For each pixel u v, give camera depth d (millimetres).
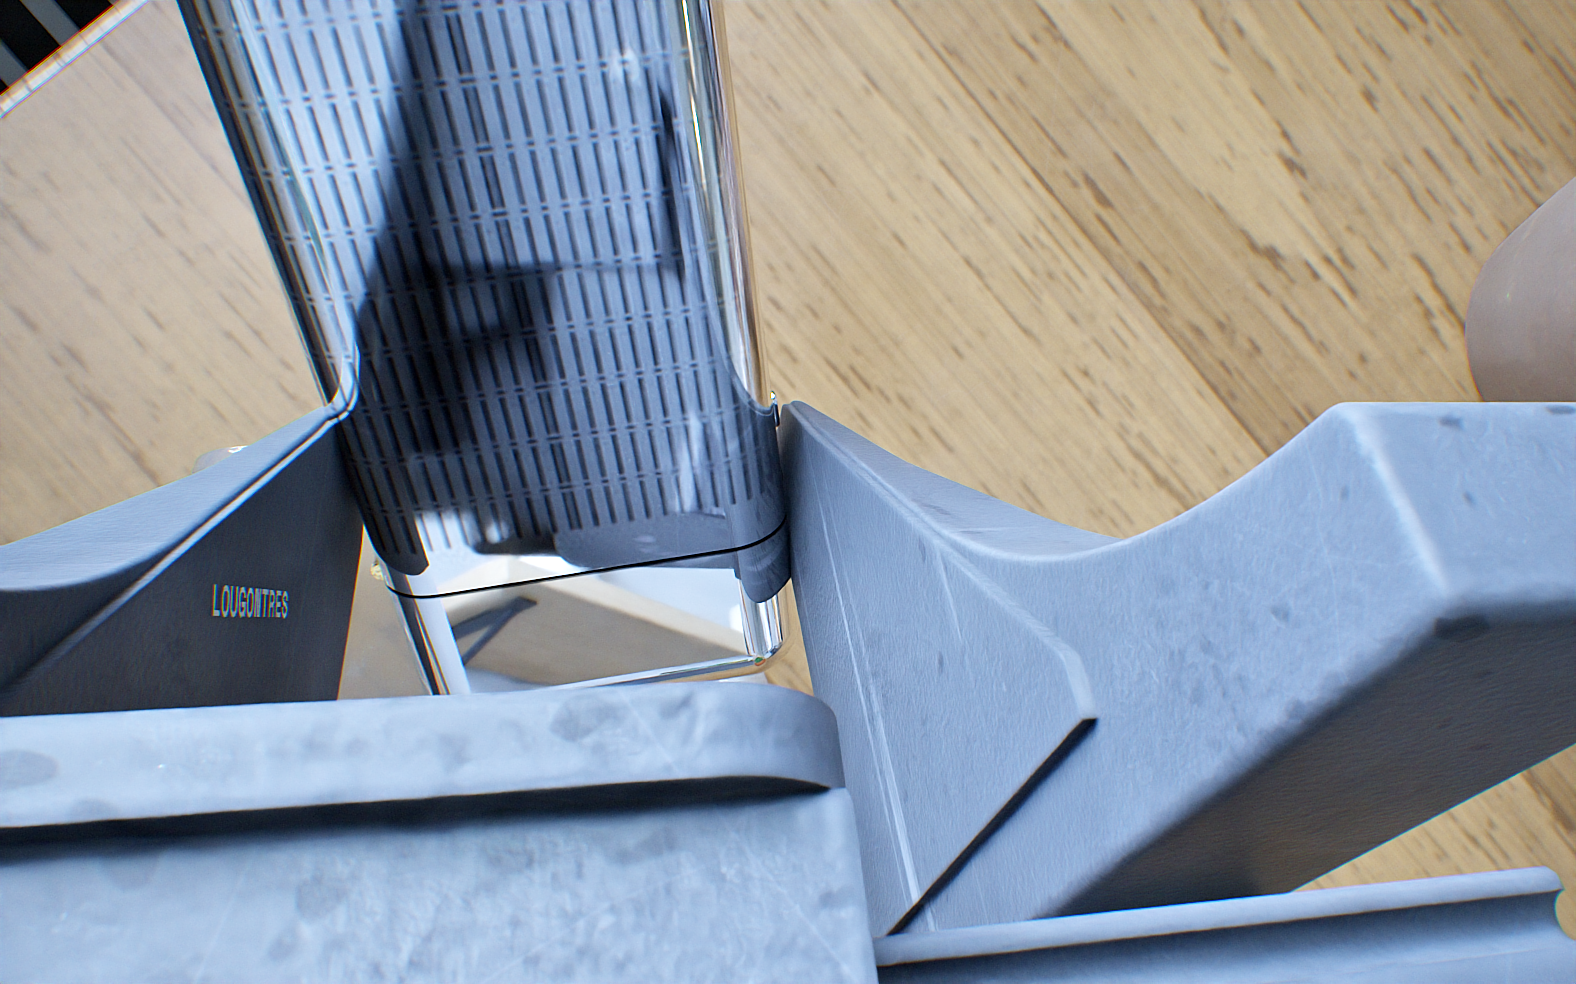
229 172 276
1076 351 297
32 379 271
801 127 290
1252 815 65
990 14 295
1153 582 64
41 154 272
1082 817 76
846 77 291
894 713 112
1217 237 301
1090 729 73
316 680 125
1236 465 302
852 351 291
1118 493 298
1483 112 309
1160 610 64
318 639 126
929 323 293
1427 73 307
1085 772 75
